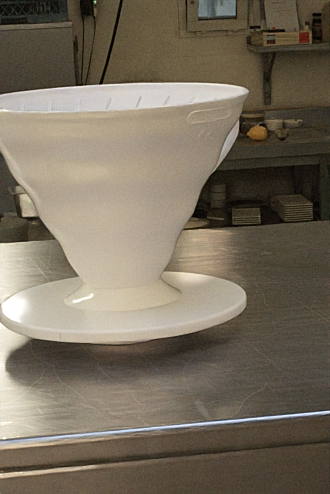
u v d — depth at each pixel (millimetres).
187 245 762
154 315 554
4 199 6362
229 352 548
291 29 7053
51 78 6286
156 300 570
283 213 6679
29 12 6731
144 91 621
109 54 6834
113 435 461
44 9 6278
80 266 567
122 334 535
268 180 7299
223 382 509
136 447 463
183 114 523
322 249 736
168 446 465
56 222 555
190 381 512
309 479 475
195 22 7016
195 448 466
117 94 622
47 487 461
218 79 7142
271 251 737
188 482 469
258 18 7114
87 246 557
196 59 7102
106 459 462
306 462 474
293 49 6838
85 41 6995
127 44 7031
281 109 7217
